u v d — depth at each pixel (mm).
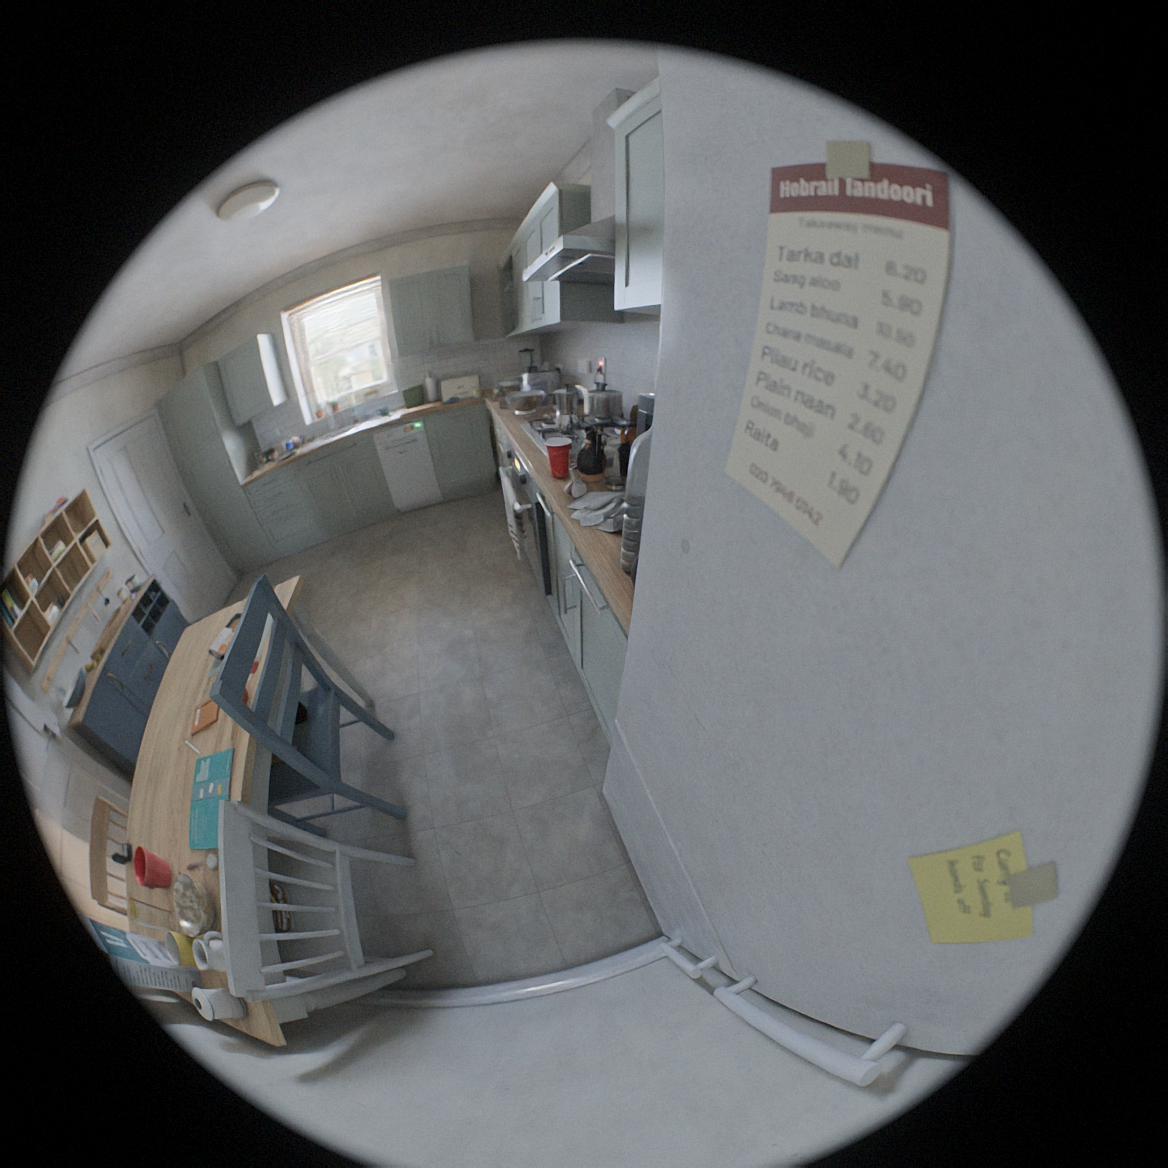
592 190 509
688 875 451
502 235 1466
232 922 157
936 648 86
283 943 343
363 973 386
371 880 853
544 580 1421
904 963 61
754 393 143
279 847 383
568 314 1069
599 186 471
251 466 1806
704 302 138
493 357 2375
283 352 1437
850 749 141
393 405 2231
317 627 1749
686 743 359
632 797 689
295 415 1922
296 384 1740
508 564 2118
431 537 2390
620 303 662
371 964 438
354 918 509
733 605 227
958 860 59
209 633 722
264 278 711
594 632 976
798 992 155
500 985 627
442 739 1305
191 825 294
